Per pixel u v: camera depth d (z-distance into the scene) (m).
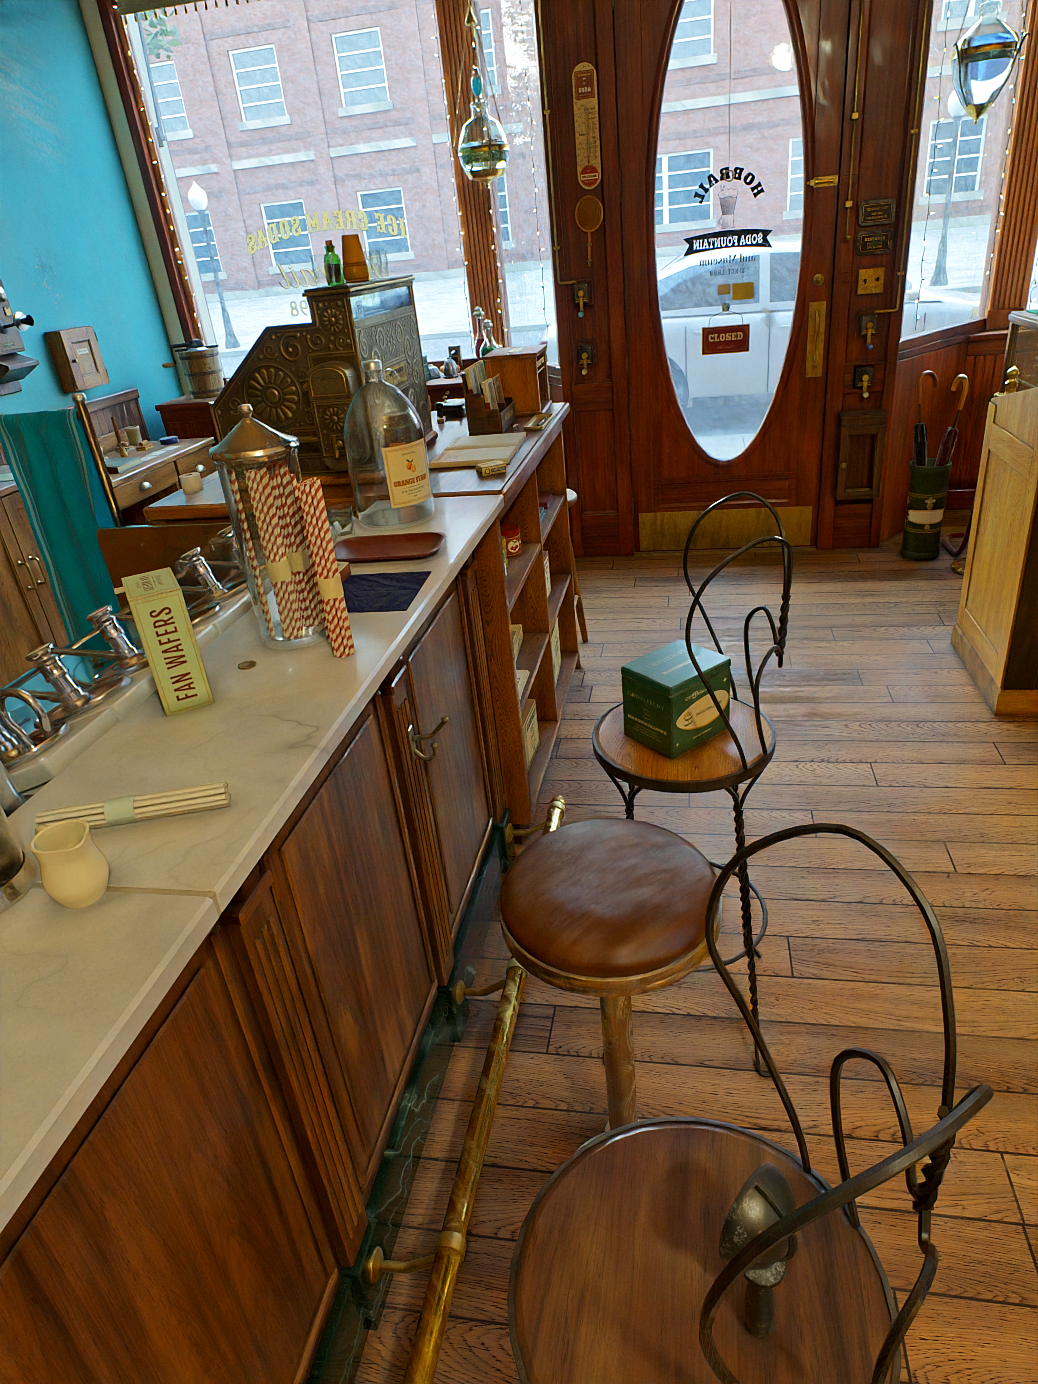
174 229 5.167
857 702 3.135
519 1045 1.934
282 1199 1.165
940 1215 1.525
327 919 1.308
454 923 1.989
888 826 2.493
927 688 3.177
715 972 2.068
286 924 1.174
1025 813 2.486
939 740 2.864
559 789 2.820
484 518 1.864
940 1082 1.755
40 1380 0.737
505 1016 1.740
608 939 1.145
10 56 4.199
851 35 3.564
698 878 1.235
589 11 3.702
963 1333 1.363
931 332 4.311
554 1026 1.972
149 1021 0.880
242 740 1.079
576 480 4.638
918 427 4.141
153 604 1.095
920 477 4.147
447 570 1.586
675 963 1.149
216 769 1.022
